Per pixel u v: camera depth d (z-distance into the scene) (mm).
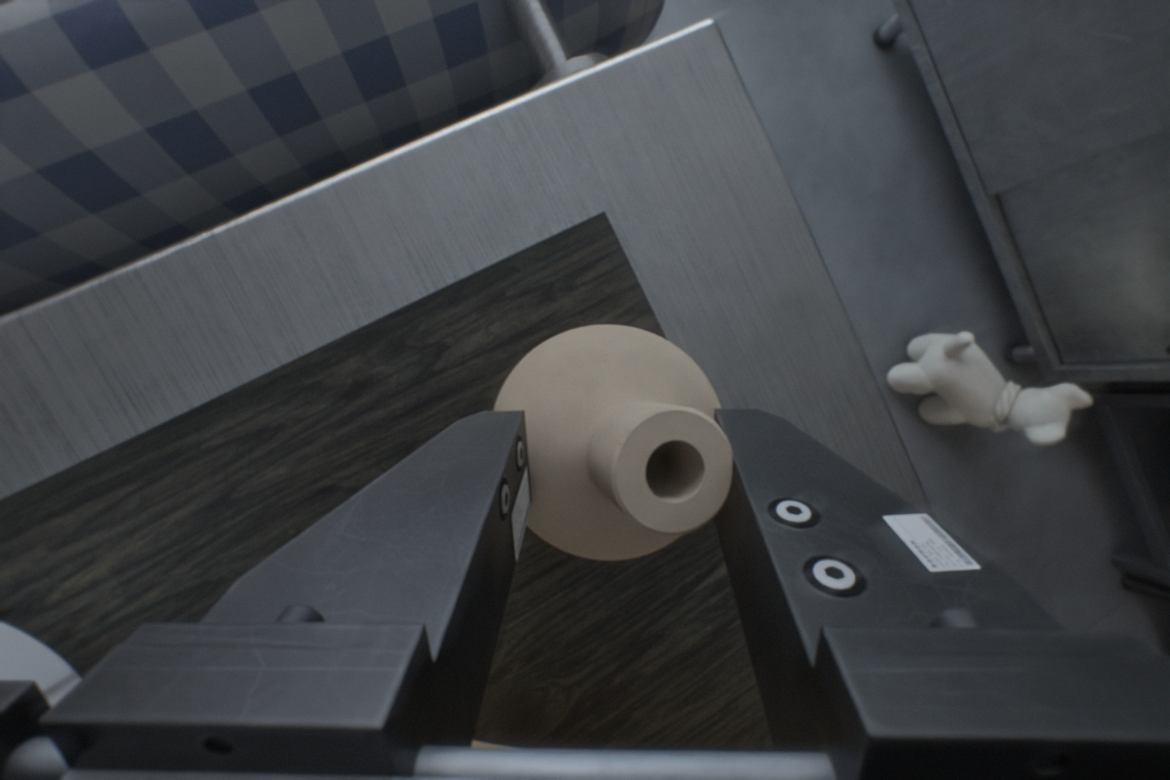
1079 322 1091
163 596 152
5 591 145
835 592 73
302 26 167
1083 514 1346
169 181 184
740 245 184
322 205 159
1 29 143
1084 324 1084
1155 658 54
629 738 179
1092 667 54
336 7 168
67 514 147
